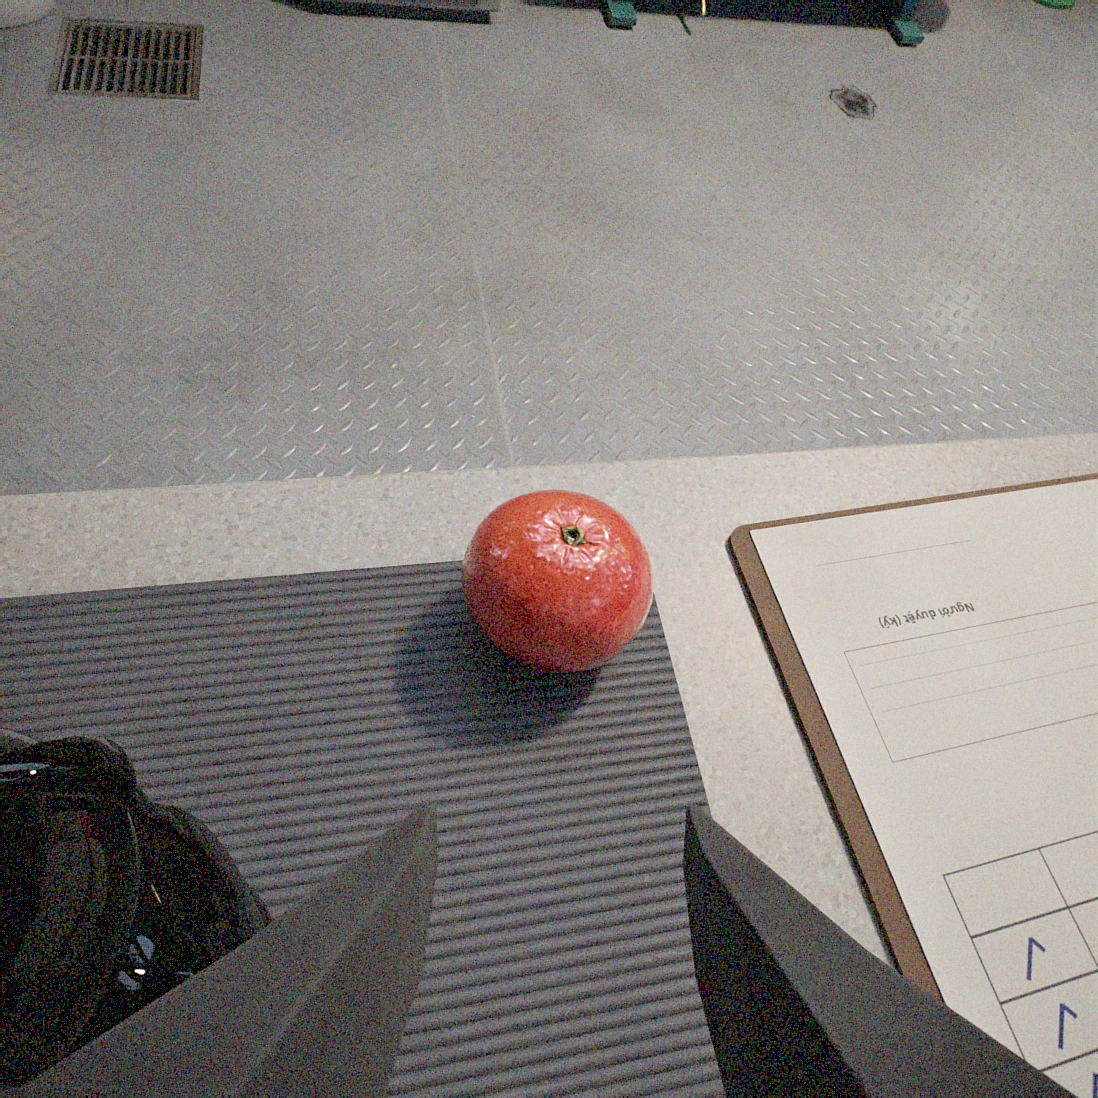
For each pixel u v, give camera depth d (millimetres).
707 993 103
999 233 1768
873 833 272
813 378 1456
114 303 1304
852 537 333
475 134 1667
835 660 302
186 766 249
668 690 285
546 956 237
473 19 1877
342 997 82
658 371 1408
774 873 99
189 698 259
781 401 1416
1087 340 1627
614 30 1954
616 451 1305
